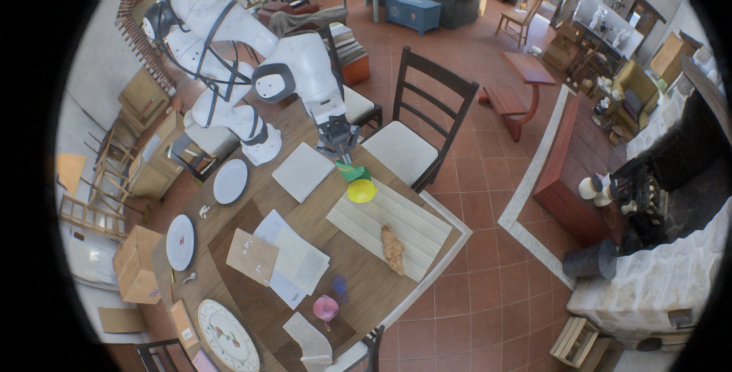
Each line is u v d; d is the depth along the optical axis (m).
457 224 1.373
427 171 1.079
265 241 0.592
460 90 0.795
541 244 1.283
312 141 0.778
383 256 0.588
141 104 1.701
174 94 2.326
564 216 1.271
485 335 1.007
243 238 0.581
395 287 0.548
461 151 1.653
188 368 0.569
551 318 0.996
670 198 0.716
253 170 0.718
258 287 0.517
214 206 0.640
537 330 0.970
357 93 1.350
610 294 0.667
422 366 0.924
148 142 1.131
